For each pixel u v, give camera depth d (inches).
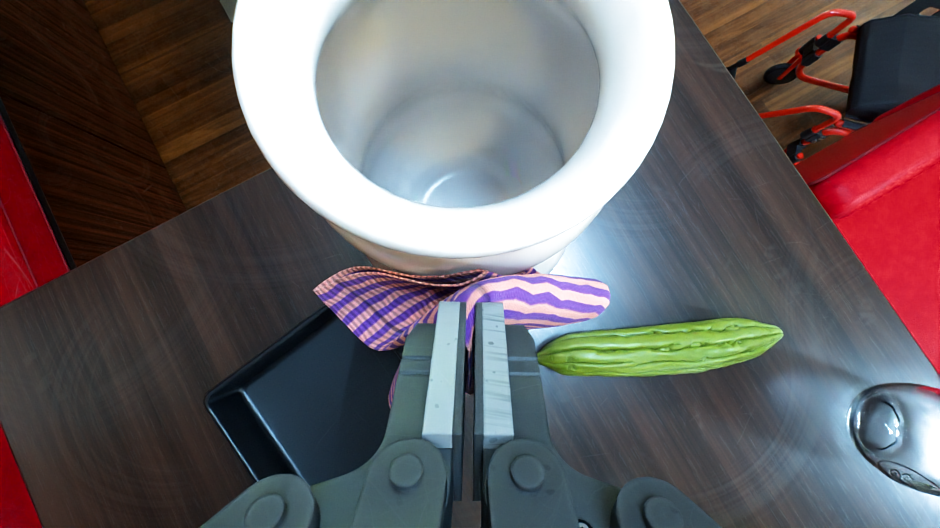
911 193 21.99
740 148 13.57
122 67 56.95
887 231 21.62
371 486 2.30
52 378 11.99
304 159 3.84
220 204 12.84
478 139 11.91
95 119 46.16
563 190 3.91
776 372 12.56
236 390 11.78
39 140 36.85
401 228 3.72
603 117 4.36
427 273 5.11
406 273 5.37
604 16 4.55
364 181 4.18
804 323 12.79
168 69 57.09
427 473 2.37
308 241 12.75
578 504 2.43
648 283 12.84
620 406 12.29
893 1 61.63
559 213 3.78
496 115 11.03
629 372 11.17
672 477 12.05
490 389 2.94
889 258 21.42
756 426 12.32
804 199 13.37
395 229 3.71
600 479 11.99
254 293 12.48
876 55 41.65
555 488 2.32
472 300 3.82
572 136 7.18
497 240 3.74
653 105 3.96
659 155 13.46
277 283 12.54
